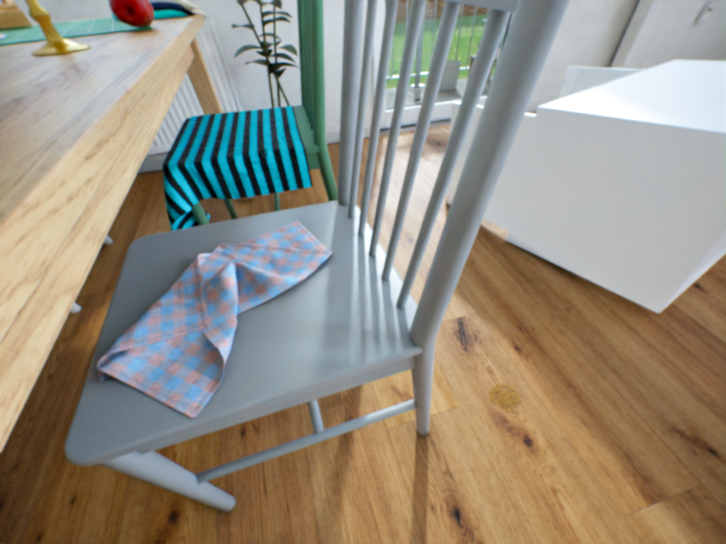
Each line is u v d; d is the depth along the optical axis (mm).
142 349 420
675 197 749
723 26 2042
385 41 385
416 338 404
